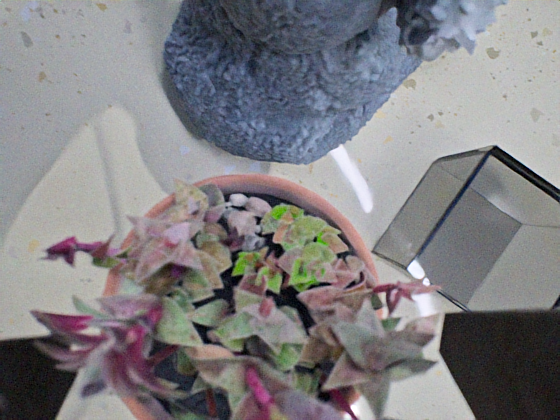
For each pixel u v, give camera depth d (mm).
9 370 71
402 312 304
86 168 294
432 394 306
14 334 294
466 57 303
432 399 306
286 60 198
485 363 77
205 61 225
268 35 172
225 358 98
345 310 113
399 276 304
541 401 62
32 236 294
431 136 303
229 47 214
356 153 301
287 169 299
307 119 237
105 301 112
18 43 291
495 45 303
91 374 74
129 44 294
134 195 296
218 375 98
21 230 293
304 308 148
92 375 74
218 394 143
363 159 301
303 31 162
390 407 305
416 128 302
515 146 305
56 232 294
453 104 303
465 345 85
